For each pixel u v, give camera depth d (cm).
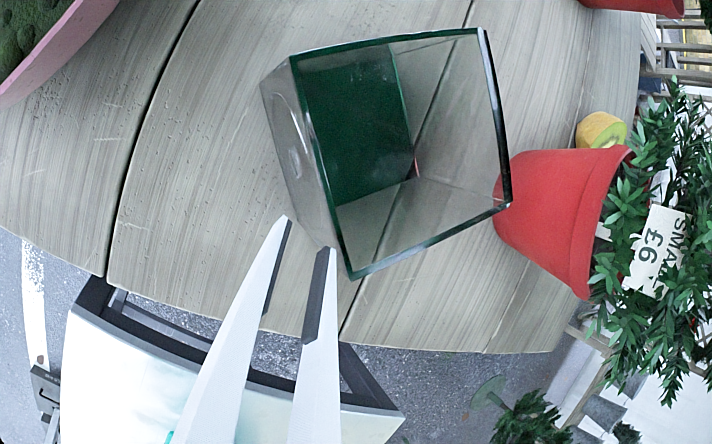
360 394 38.6
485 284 25.6
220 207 16.6
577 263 16.0
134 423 21.0
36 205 11.8
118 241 14.5
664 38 130.0
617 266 11.2
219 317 17.6
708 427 75.8
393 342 23.0
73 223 13.1
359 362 44.7
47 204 12.1
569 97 26.2
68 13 5.4
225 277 17.3
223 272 17.3
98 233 13.9
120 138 13.7
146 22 12.9
